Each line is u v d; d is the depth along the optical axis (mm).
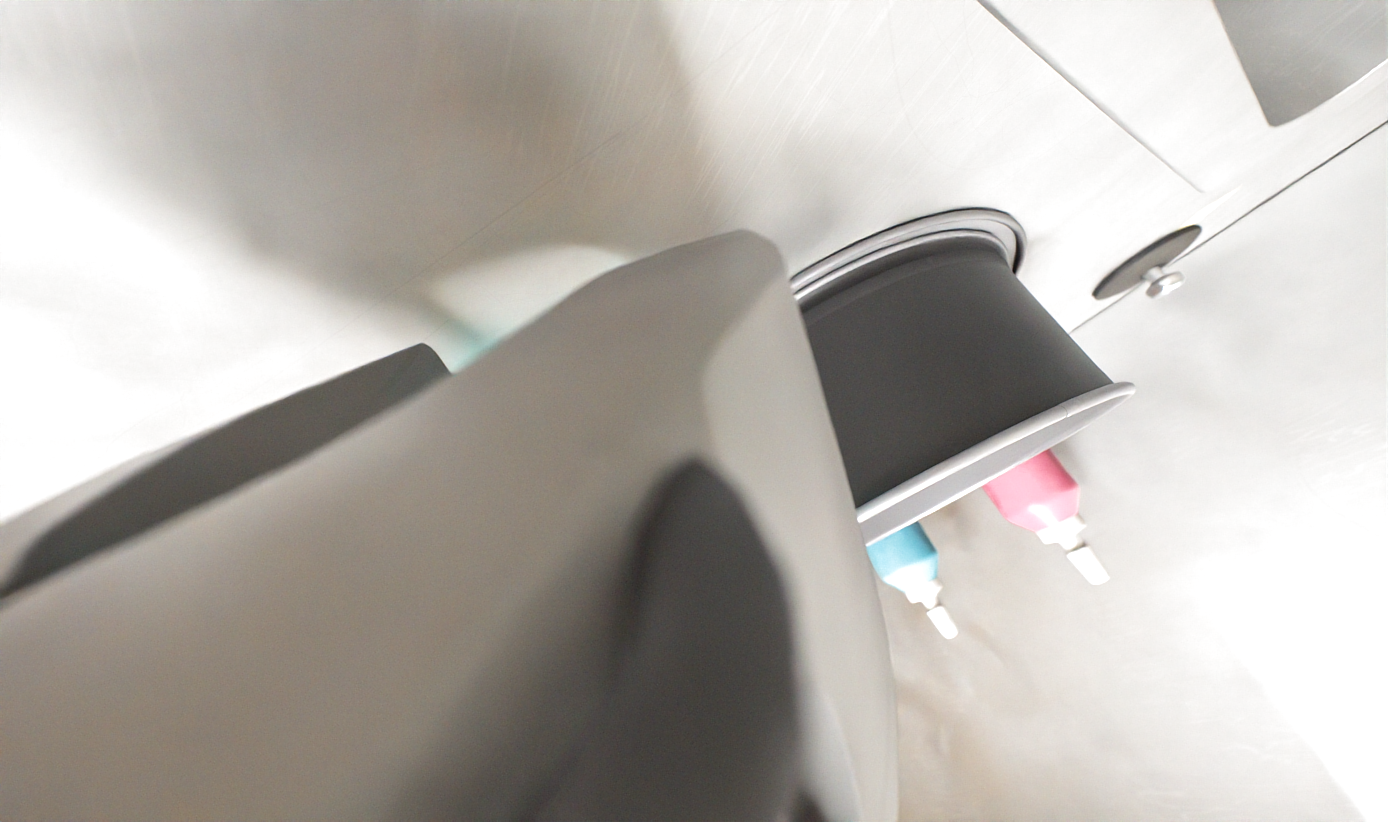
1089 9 135
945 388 173
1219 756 415
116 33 69
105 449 122
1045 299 339
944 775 593
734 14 98
